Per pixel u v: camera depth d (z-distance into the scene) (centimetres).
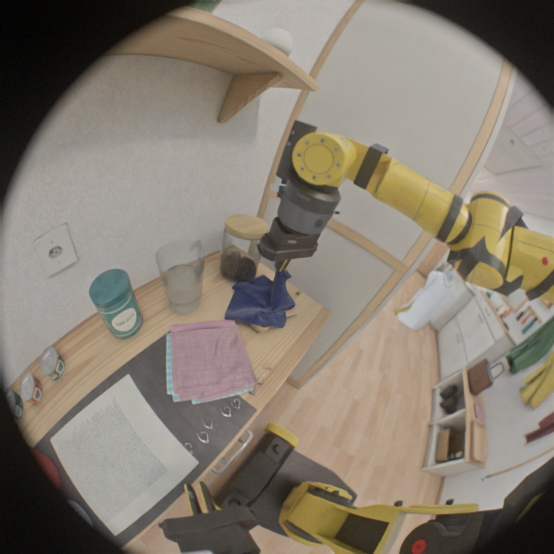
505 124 38.8
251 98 22.9
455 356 156.2
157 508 9.5
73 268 18.1
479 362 111.1
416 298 201.5
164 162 25.6
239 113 30.2
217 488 54.1
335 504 23.5
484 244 15.2
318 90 33.9
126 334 27.6
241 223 44.6
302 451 85.1
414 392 142.2
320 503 25.9
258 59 12.9
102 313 21.4
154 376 26.7
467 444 65.6
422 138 30.3
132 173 21.0
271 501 48.9
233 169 43.2
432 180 35.0
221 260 57.5
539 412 35.7
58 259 13.5
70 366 16.3
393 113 30.0
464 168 28.3
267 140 44.4
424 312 196.0
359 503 63.1
